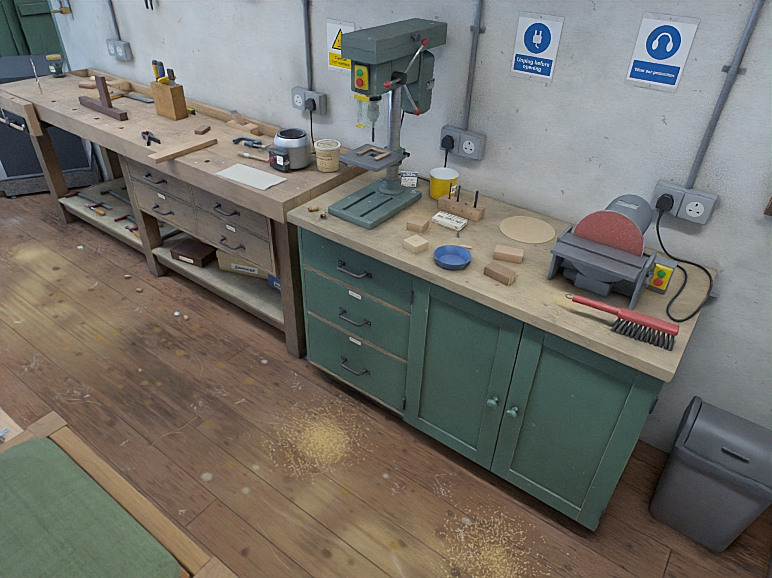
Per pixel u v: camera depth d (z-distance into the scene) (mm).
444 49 1966
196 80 2893
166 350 2611
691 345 1927
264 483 2034
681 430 1734
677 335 1467
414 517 1939
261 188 2080
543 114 1860
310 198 2119
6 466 753
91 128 2605
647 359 1385
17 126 2880
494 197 2129
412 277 1798
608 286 1577
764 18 1399
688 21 1495
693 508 1823
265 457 2128
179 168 2303
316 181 2154
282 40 2405
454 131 2056
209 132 2564
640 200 1643
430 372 1949
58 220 3606
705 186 1663
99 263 3203
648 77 1616
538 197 2016
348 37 1637
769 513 1993
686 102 1590
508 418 1806
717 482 1709
